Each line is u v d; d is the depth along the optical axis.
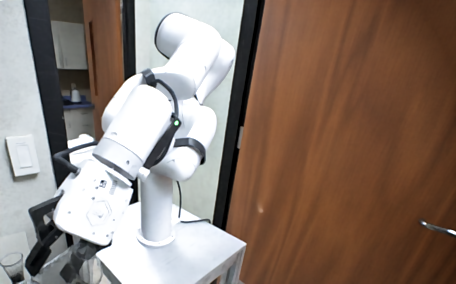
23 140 0.696
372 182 0.835
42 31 0.642
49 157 0.783
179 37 0.513
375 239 0.866
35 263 0.318
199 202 2.013
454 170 0.678
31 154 0.722
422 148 0.719
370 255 0.890
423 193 0.739
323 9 0.834
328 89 0.876
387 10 0.712
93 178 0.324
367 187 0.850
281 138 1.059
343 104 0.850
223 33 1.461
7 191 0.754
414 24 0.676
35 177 0.783
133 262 0.663
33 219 0.303
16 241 0.768
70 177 0.336
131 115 0.346
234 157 1.355
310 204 1.024
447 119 0.667
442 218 0.719
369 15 0.745
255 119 1.140
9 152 0.689
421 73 0.687
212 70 0.629
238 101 1.233
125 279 0.608
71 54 3.785
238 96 1.227
